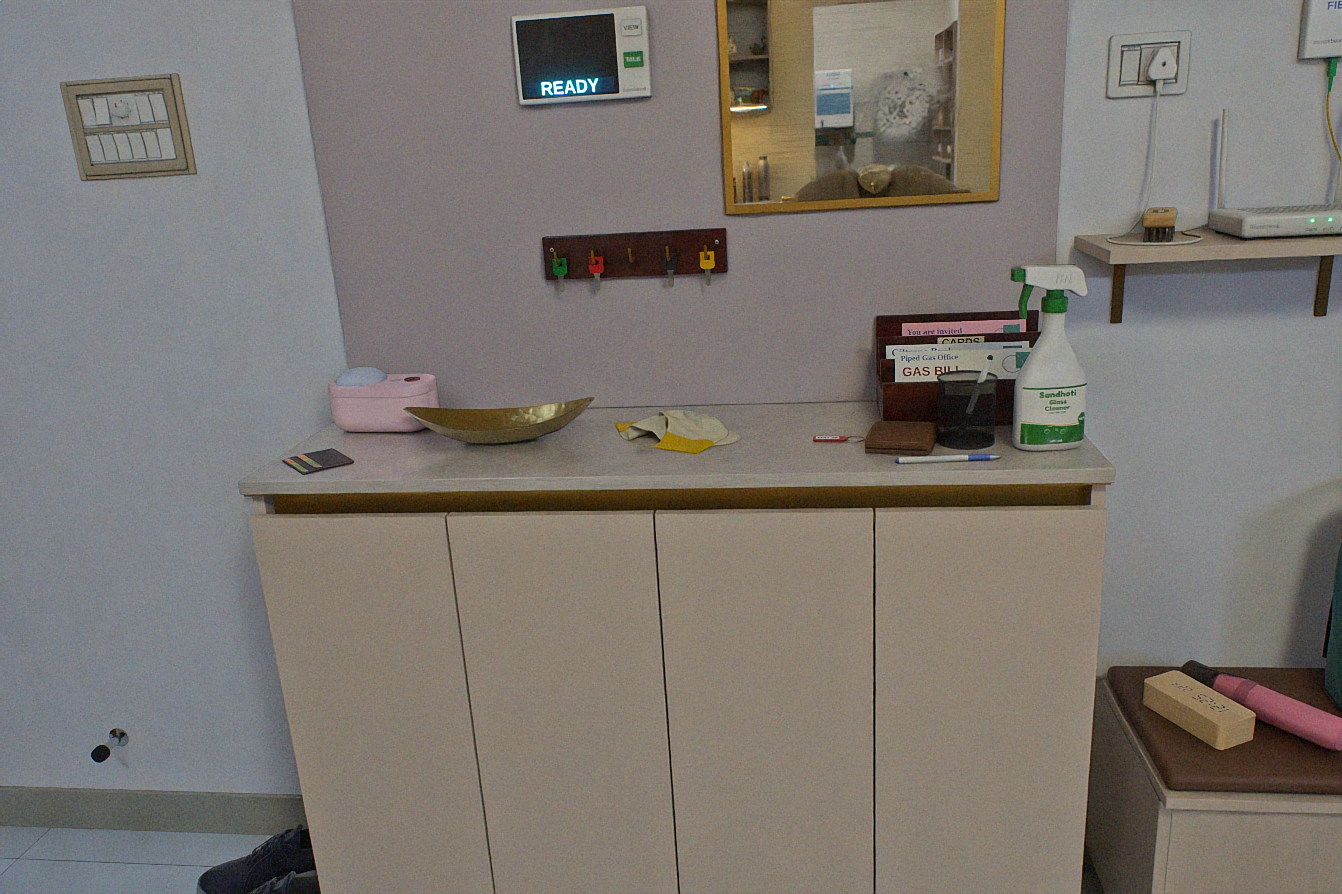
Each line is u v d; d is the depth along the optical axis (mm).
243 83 1690
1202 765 1468
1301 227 1397
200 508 1940
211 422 1883
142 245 1797
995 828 1496
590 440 1575
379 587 1506
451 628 1512
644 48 1556
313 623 1539
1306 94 1498
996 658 1416
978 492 1394
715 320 1689
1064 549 1357
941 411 1525
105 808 2174
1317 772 1437
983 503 1398
